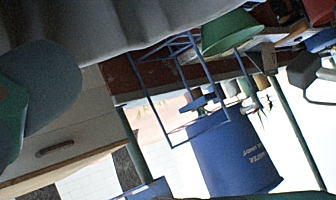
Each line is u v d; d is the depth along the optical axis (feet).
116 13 1.204
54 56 0.358
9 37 1.000
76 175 44.138
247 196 1.435
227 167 8.324
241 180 8.249
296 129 14.109
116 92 8.548
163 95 9.674
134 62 8.924
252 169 8.289
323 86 46.017
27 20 1.076
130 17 1.233
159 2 1.232
